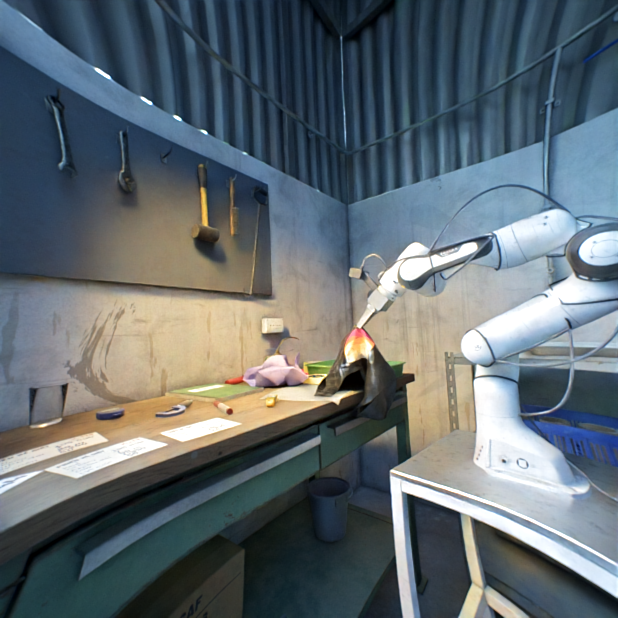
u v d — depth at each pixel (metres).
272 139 1.864
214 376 1.436
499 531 1.509
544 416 1.677
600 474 0.936
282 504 1.699
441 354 1.982
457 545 1.678
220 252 1.479
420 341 2.061
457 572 1.529
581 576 1.393
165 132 1.346
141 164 1.237
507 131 1.824
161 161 1.296
